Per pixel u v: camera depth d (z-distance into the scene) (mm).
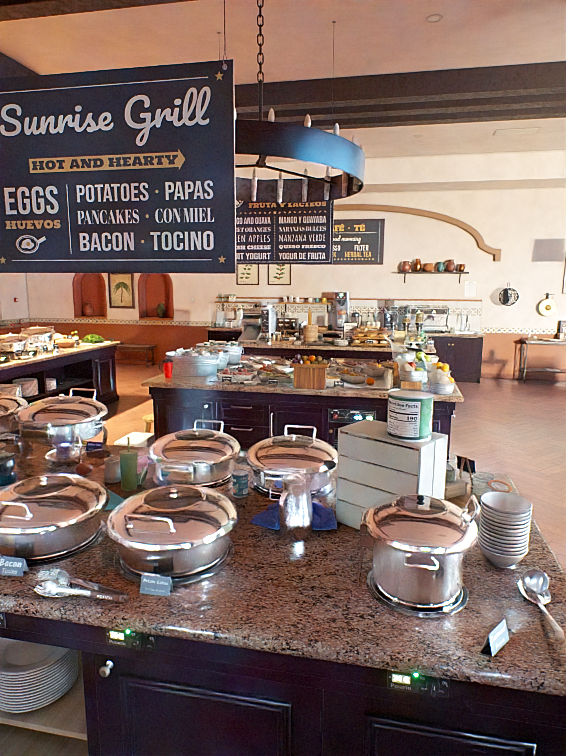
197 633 1359
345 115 6208
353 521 1904
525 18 4399
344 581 1571
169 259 1919
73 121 1905
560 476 5002
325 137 2721
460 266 9888
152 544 1508
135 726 1536
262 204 4857
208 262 1891
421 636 1328
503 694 1263
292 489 1784
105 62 5330
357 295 10528
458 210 9881
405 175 9176
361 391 4373
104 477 2336
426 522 1407
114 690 1531
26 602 1465
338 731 1402
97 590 1517
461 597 1488
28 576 1587
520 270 9838
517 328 10017
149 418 5300
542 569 1645
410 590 1418
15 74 5311
